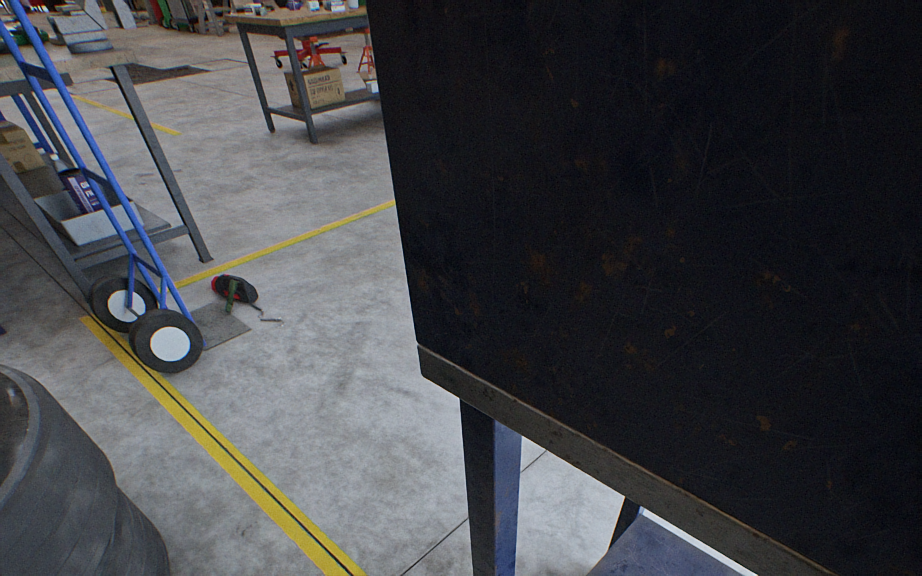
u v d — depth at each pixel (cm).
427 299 30.6
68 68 194.3
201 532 144.0
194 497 153.3
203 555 138.4
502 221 22.9
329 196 334.5
